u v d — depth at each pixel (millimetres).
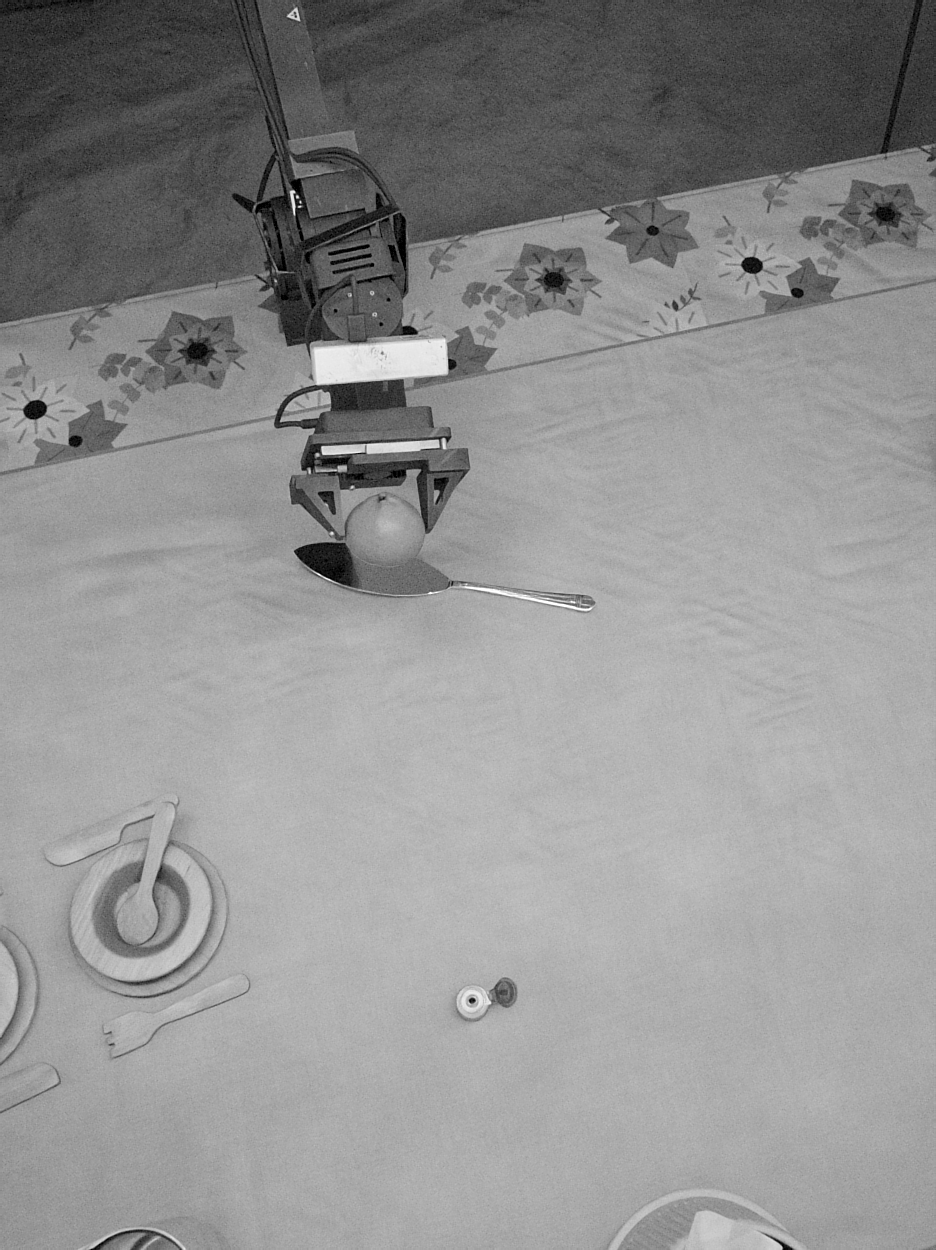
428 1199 938
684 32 2533
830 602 1155
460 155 2381
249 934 1017
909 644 1138
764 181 1370
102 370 1248
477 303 1292
